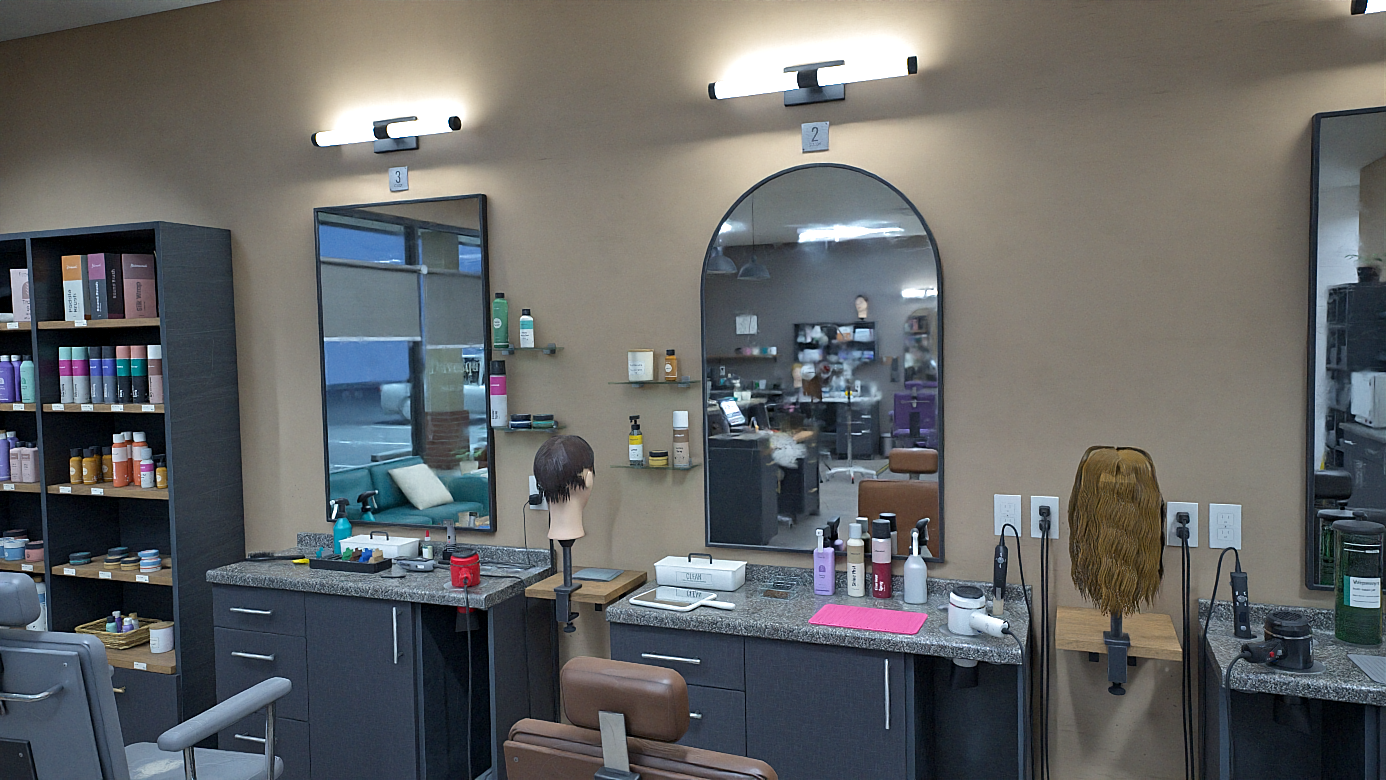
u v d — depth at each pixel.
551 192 3.096
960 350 2.639
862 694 2.388
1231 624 2.393
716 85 2.774
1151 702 2.509
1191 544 2.448
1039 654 2.607
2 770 2.033
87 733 1.956
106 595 3.870
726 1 2.837
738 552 2.921
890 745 2.369
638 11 2.945
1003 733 2.644
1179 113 2.408
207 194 3.657
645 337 2.999
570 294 3.091
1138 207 2.454
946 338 2.651
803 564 2.845
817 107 2.752
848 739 2.409
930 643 2.298
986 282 2.603
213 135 3.628
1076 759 2.587
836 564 2.806
